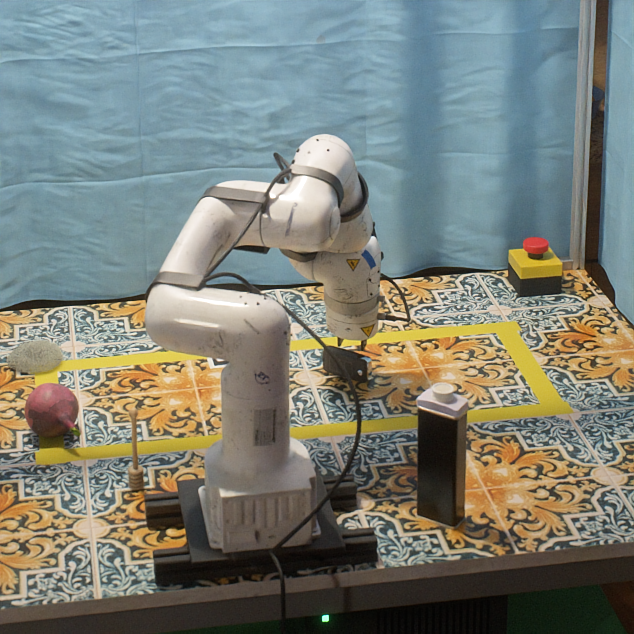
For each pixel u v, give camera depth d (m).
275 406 1.918
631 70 2.523
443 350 2.465
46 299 2.653
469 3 2.602
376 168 2.655
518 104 2.654
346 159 2.098
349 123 2.630
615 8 2.591
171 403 2.327
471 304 2.611
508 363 2.423
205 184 2.638
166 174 2.615
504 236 2.715
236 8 2.549
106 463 2.179
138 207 2.618
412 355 2.452
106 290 2.645
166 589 1.915
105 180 2.587
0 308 2.623
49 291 2.647
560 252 2.759
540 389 2.347
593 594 2.699
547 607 2.668
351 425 2.261
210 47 2.566
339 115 2.620
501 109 2.647
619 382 2.364
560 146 2.699
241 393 1.907
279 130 2.609
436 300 2.627
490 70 2.630
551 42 2.640
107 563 1.966
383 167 2.653
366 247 2.259
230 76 2.585
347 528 2.027
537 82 2.657
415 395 2.337
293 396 2.340
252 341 1.884
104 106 2.549
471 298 2.631
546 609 2.663
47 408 2.208
